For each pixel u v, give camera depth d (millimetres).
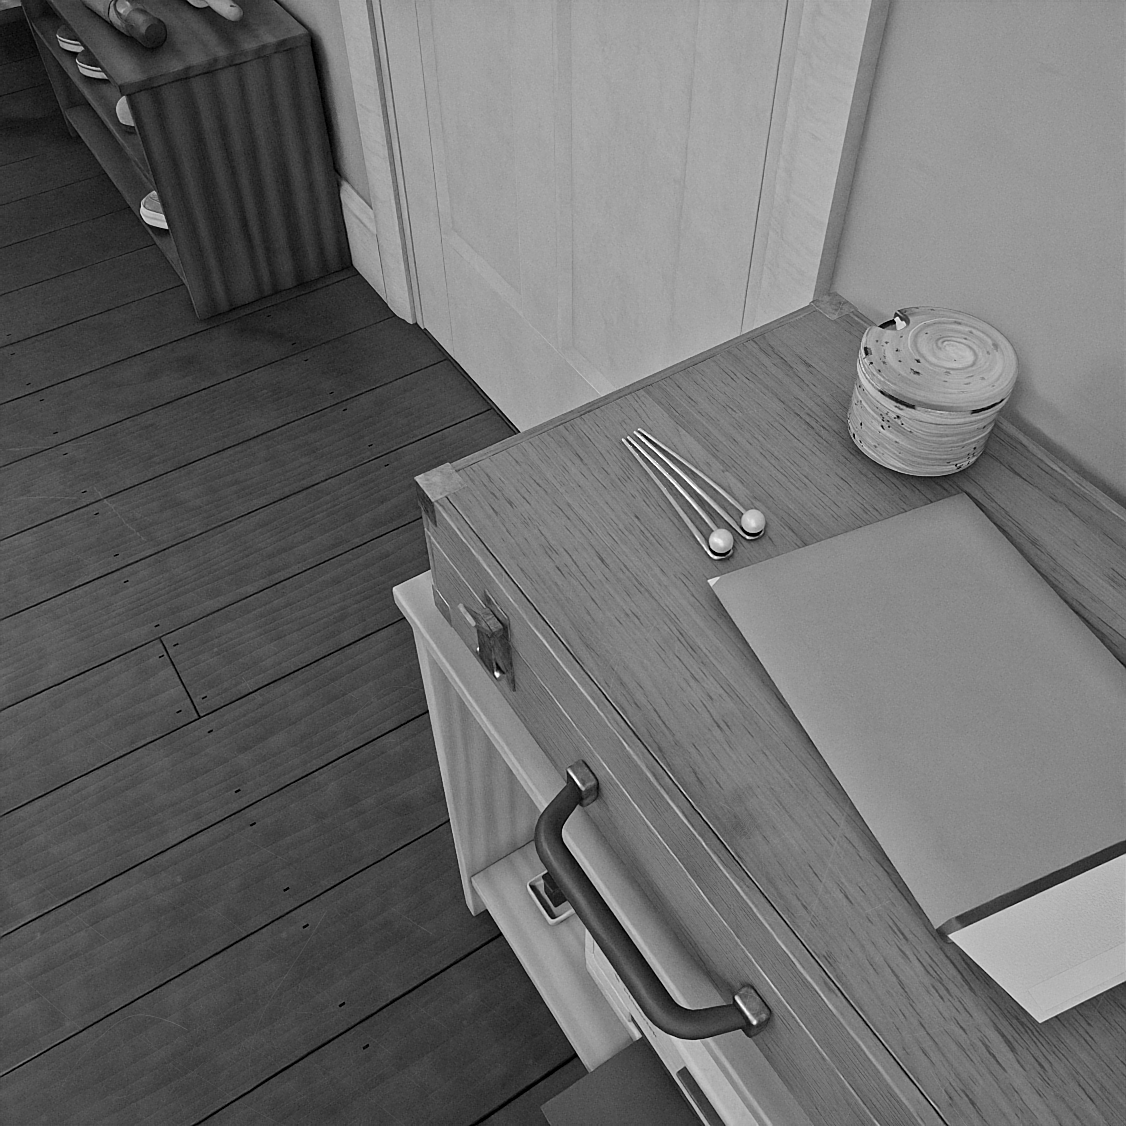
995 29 686
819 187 854
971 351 634
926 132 767
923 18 729
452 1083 1092
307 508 1599
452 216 1586
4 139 2290
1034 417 794
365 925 1197
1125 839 511
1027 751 525
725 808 524
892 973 473
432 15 1368
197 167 1706
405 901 1214
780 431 692
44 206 2124
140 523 1584
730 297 1058
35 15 2107
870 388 635
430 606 769
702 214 1039
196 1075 1099
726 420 699
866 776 518
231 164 1734
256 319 1888
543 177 1276
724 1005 537
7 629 1463
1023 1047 452
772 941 488
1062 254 715
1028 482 660
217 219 1781
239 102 1676
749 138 934
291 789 1305
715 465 673
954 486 659
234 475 1645
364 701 1384
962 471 667
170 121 1638
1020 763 521
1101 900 477
